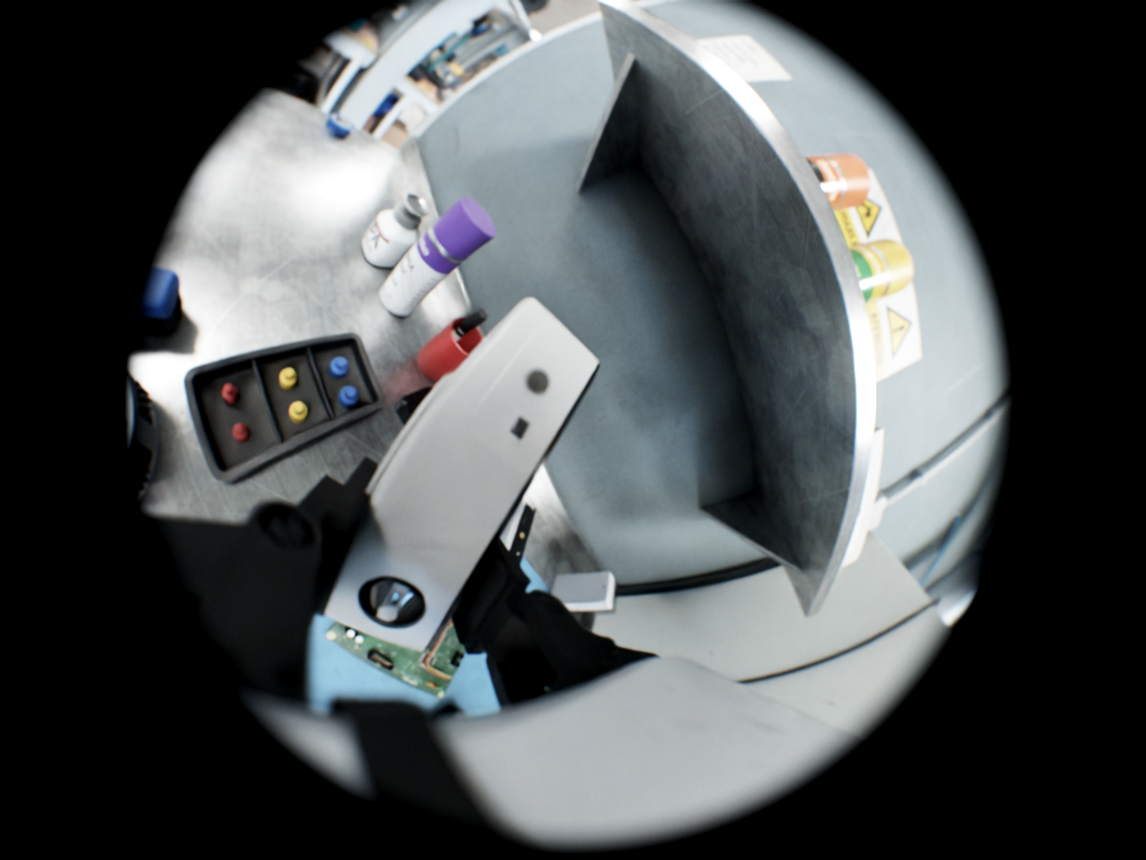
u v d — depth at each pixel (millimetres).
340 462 159
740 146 68
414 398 249
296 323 133
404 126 653
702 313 273
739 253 149
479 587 50
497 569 51
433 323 336
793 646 158
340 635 83
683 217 213
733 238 145
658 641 309
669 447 344
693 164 125
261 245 80
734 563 370
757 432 259
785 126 109
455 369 298
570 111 205
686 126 93
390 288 230
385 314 250
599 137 159
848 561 126
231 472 55
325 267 163
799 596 147
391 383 243
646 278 282
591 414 366
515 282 335
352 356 194
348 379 185
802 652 139
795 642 162
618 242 275
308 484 123
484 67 2015
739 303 195
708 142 89
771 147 50
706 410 310
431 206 310
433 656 141
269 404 101
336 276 179
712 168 108
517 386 59
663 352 306
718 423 310
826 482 116
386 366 240
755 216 102
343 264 187
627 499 394
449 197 312
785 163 51
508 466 56
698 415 316
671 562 413
